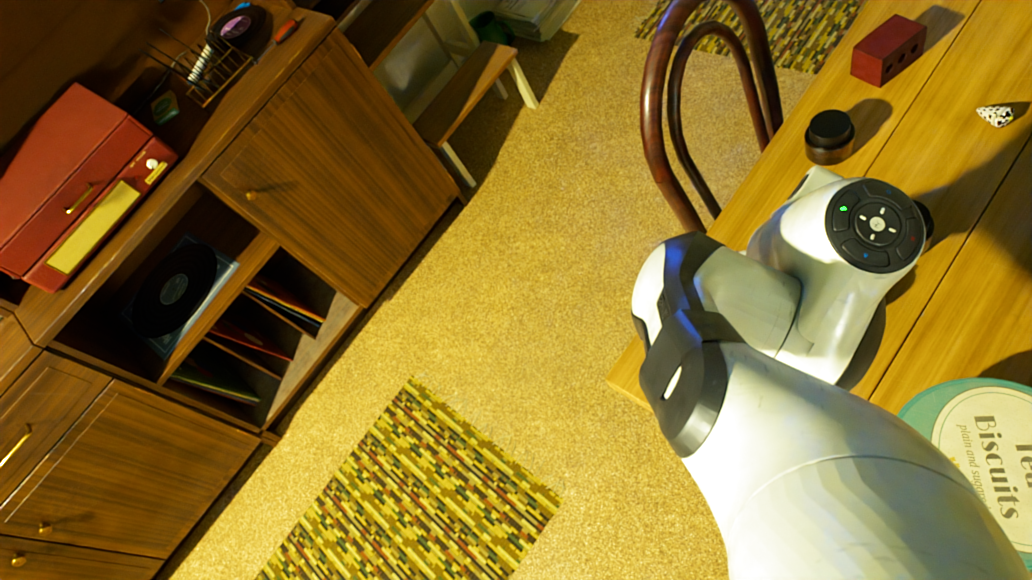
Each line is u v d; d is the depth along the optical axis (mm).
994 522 239
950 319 712
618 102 2112
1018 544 538
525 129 2223
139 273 1872
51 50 1538
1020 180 753
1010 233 730
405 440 1809
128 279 1880
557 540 1516
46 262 1344
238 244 1750
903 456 256
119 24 1612
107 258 1394
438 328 1958
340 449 1887
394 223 1932
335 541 1743
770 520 252
